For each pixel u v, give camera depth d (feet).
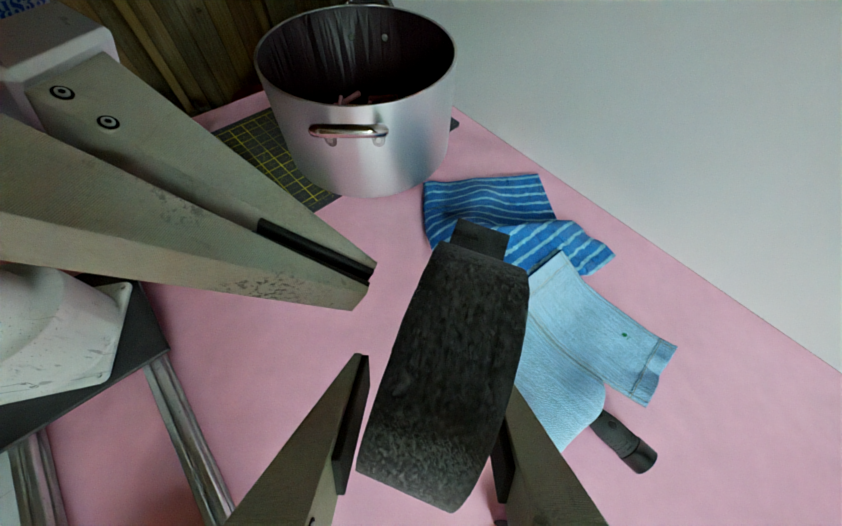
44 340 0.993
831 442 1.170
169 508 1.032
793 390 1.262
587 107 1.492
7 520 1.016
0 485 1.062
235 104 2.138
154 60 5.217
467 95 2.024
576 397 1.127
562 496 0.182
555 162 1.795
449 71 1.385
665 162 1.368
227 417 1.171
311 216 0.277
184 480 1.071
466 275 0.252
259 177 0.266
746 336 1.373
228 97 6.389
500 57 1.696
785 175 1.103
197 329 1.339
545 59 1.518
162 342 1.220
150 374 1.179
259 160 1.854
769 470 1.121
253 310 1.388
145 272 0.234
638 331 1.362
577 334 1.352
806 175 1.064
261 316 1.374
